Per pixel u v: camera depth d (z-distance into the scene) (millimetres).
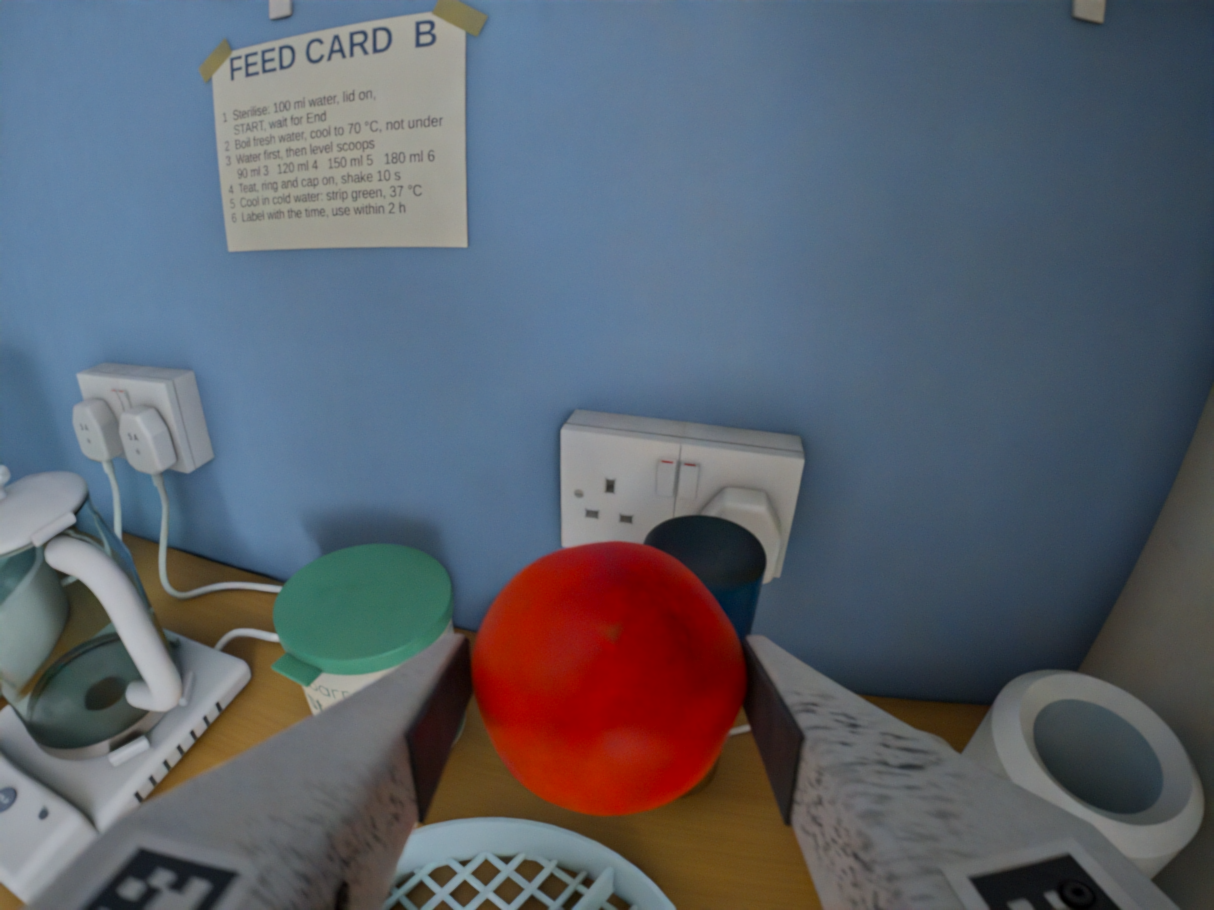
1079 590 359
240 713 386
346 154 346
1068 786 287
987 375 318
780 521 347
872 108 274
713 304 341
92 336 472
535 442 407
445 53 306
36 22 342
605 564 109
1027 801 57
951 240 292
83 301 457
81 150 387
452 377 400
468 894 287
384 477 451
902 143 278
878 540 380
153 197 392
